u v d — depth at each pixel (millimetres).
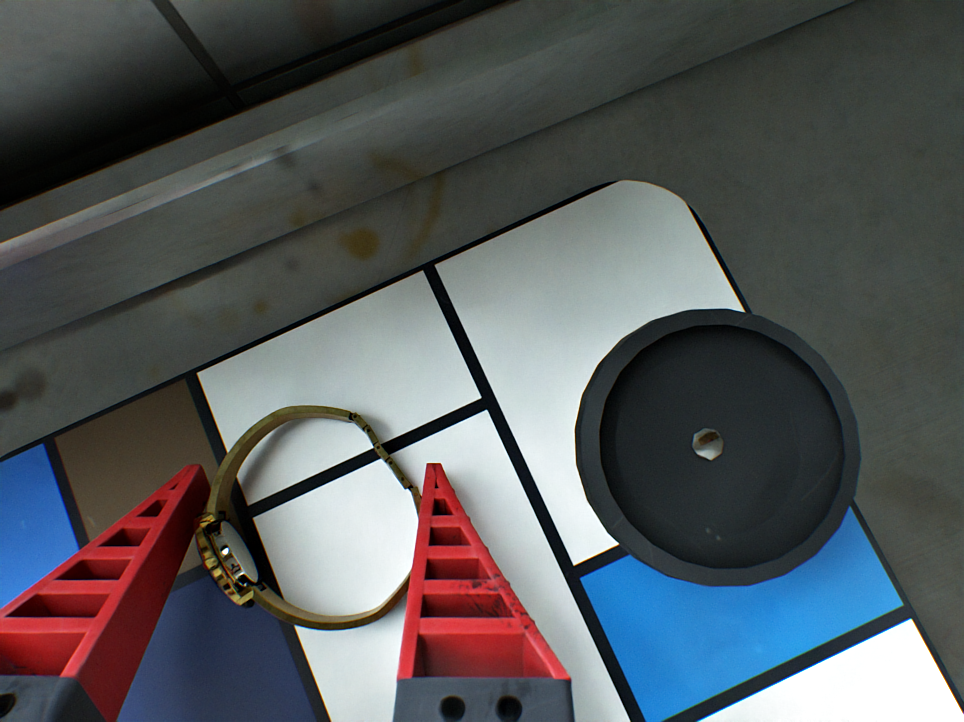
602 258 198
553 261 199
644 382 158
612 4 162
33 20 131
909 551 186
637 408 157
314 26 163
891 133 205
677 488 154
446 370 195
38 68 142
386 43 179
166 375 203
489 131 194
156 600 156
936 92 206
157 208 163
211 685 184
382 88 160
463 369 195
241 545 180
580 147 208
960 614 182
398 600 173
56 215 158
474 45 161
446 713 118
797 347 149
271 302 205
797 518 151
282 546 189
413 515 189
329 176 181
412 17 174
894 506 188
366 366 196
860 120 206
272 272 206
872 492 188
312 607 186
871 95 207
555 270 198
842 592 181
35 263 164
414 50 161
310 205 193
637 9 165
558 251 199
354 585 186
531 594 184
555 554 185
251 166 162
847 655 178
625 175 206
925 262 198
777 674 178
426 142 185
